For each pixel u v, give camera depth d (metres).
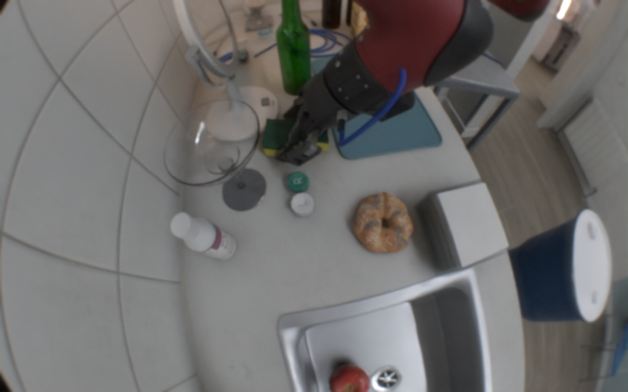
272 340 0.270
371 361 0.357
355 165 0.380
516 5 0.278
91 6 0.091
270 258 0.318
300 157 0.306
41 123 0.075
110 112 0.178
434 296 0.403
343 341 0.375
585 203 1.184
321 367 0.352
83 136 0.136
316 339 0.376
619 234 0.737
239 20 0.622
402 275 0.310
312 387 0.282
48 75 0.070
